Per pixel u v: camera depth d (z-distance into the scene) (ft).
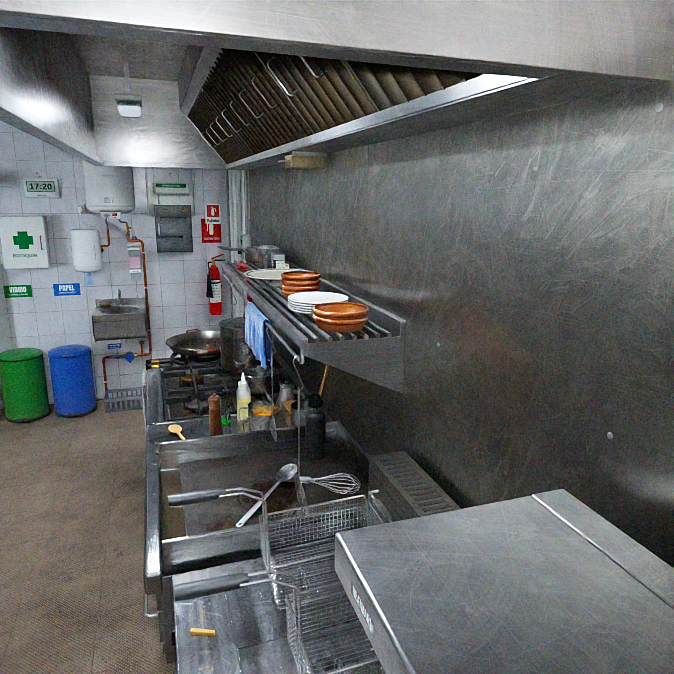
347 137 4.766
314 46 1.847
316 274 6.370
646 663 1.755
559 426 3.080
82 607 7.961
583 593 2.061
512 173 3.327
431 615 1.942
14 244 13.845
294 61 4.483
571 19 2.084
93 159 8.794
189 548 4.562
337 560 2.391
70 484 11.284
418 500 4.119
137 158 11.204
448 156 4.022
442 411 4.367
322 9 1.789
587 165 2.756
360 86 3.889
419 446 4.807
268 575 4.245
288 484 5.932
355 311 5.147
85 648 7.249
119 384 15.945
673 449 2.398
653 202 2.409
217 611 4.099
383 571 2.165
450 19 1.934
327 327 4.827
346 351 4.772
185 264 15.728
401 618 1.926
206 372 9.559
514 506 2.633
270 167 9.866
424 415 4.675
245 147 8.530
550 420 3.149
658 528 2.500
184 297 15.944
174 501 3.758
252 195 11.775
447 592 2.055
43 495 10.863
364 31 1.849
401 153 4.760
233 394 8.497
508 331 3.471
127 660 7.073
